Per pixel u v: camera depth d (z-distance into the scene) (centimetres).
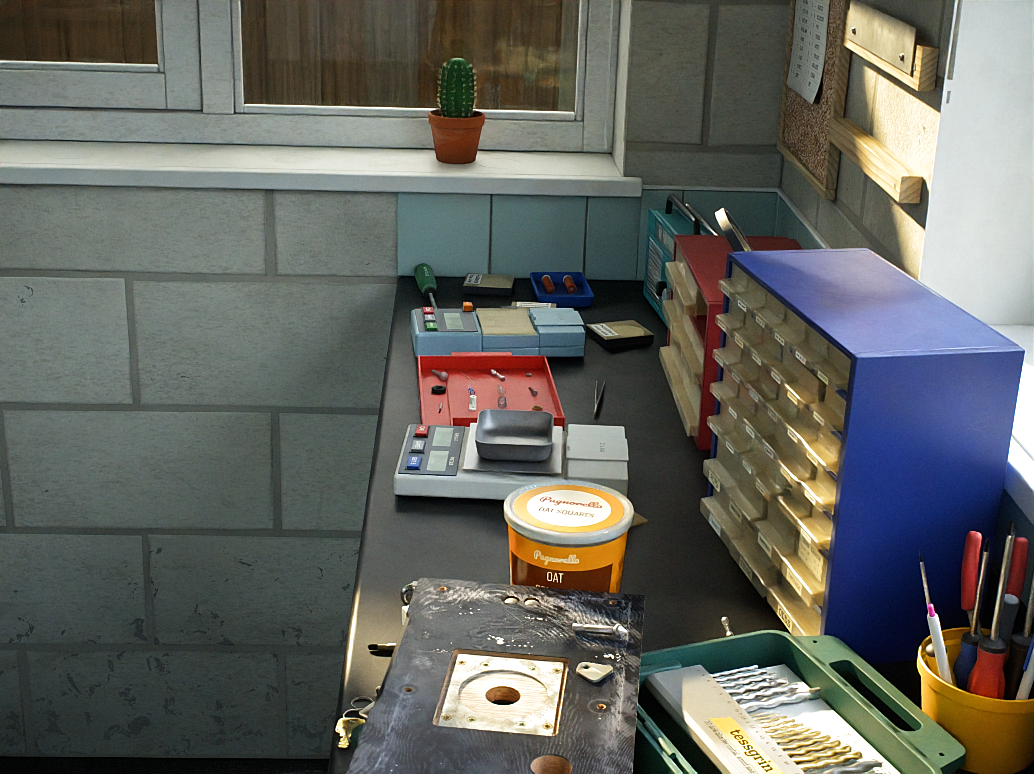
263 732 270.3
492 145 251.0
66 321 241.9
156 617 261.4
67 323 242.0
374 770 107.2
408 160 242.3
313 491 253.8
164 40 244.5
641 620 128.3
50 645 262.9
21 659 263.7
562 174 236.2
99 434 249.0
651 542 154.6
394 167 237.3
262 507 254.6
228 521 255.3
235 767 269.6
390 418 184.0
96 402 247.0
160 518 254.7
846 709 122.3
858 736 120.4
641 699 126.5
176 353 244.5
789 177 231.8
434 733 111.7
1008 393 126.2
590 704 115.9
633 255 240.1
